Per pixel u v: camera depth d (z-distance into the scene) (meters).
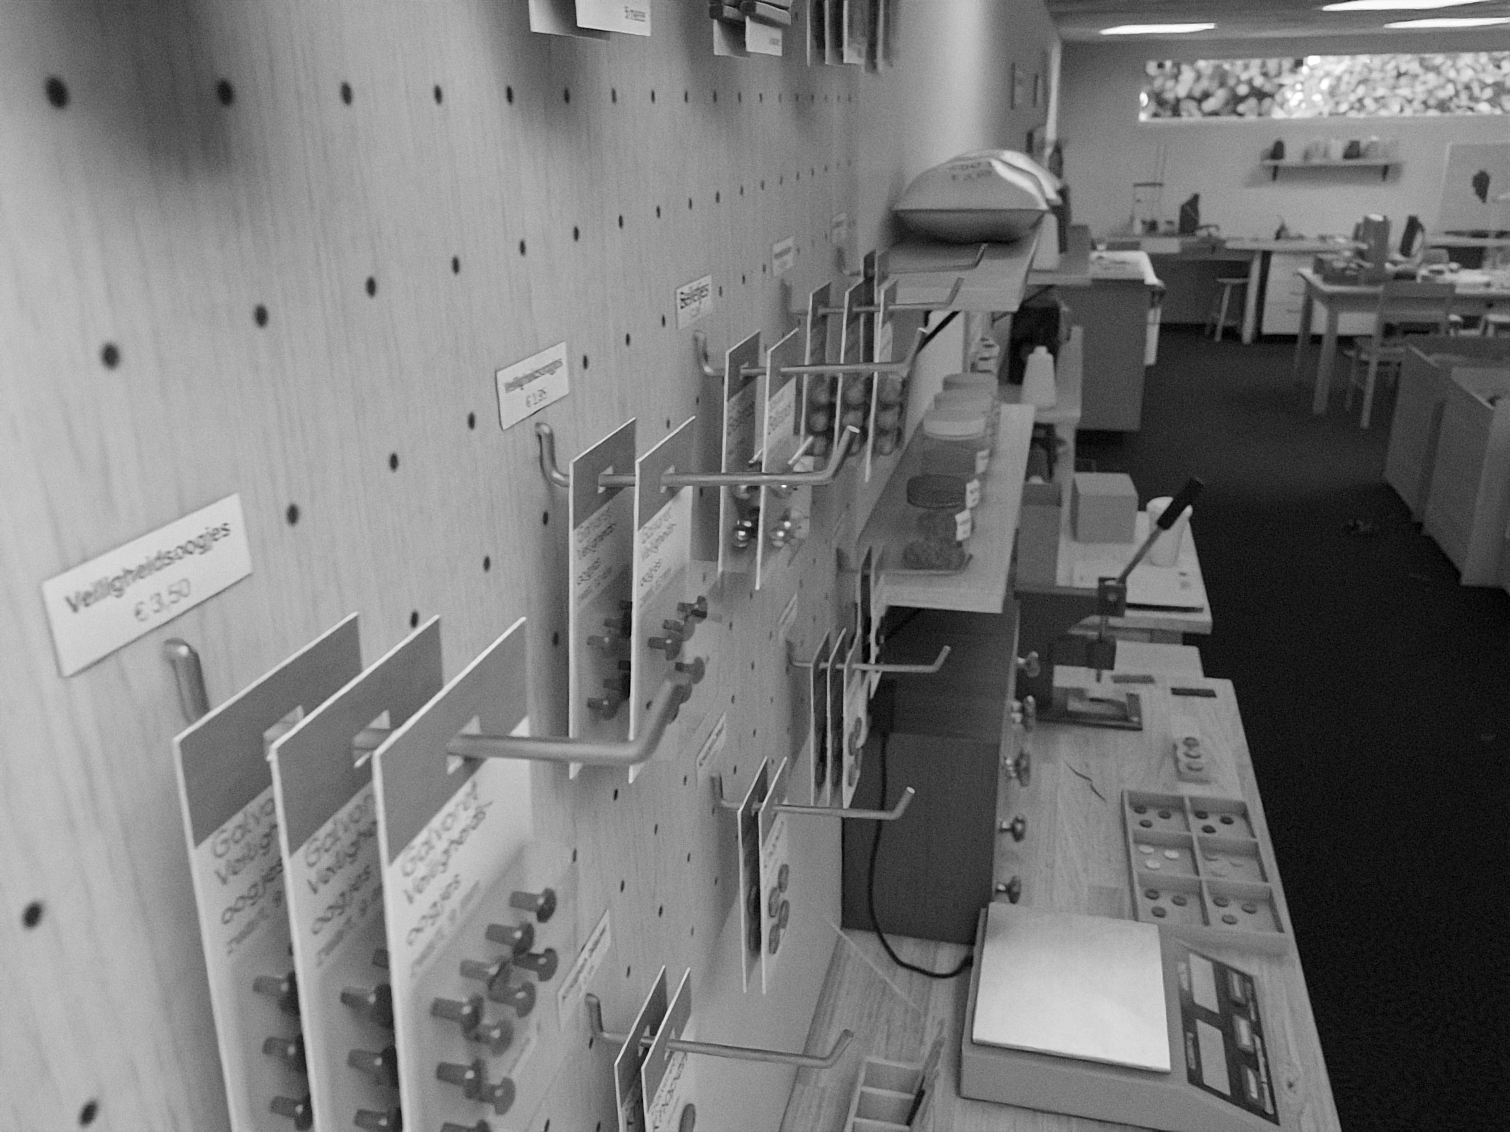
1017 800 1.712
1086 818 1.665
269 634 0.304
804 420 0.810
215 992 0.257
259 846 0.266
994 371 1.870
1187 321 10.159
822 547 1.016
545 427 0.447
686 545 0.482
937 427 1.447
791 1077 1.218
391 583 0.358
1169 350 9.395
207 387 0.275
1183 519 2.784
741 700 0.781
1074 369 3.966
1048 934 1.311
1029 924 1.328
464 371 0.393
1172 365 8.864
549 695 0.478
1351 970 2.694
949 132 2.038
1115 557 2.896
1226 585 4.844
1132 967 1.258
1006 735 1.535
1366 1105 2.331
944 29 1.871
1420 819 3.248
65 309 0.235
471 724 0.415
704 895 0.726
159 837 0.270
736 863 0.798
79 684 0.245
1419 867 3.047
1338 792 3.385
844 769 0.891
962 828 1.366
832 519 1.052
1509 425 4.546
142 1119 0.271
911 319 1.720
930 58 1.730
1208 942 1.405
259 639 0.300
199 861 0.246
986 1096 1.180
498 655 0.269
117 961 0.260
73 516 0.240
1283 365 8.776
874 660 1.090
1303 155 9.513
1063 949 1.287
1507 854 3.088
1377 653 4.221
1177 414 7.485
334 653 0.285
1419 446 5.478
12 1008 0.234
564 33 0.388
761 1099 1.082
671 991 0.672
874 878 1.419
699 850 0.708
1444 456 5.108
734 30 0.573
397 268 0.349
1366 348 7.050
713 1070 0.904
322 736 0.244
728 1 0.544
